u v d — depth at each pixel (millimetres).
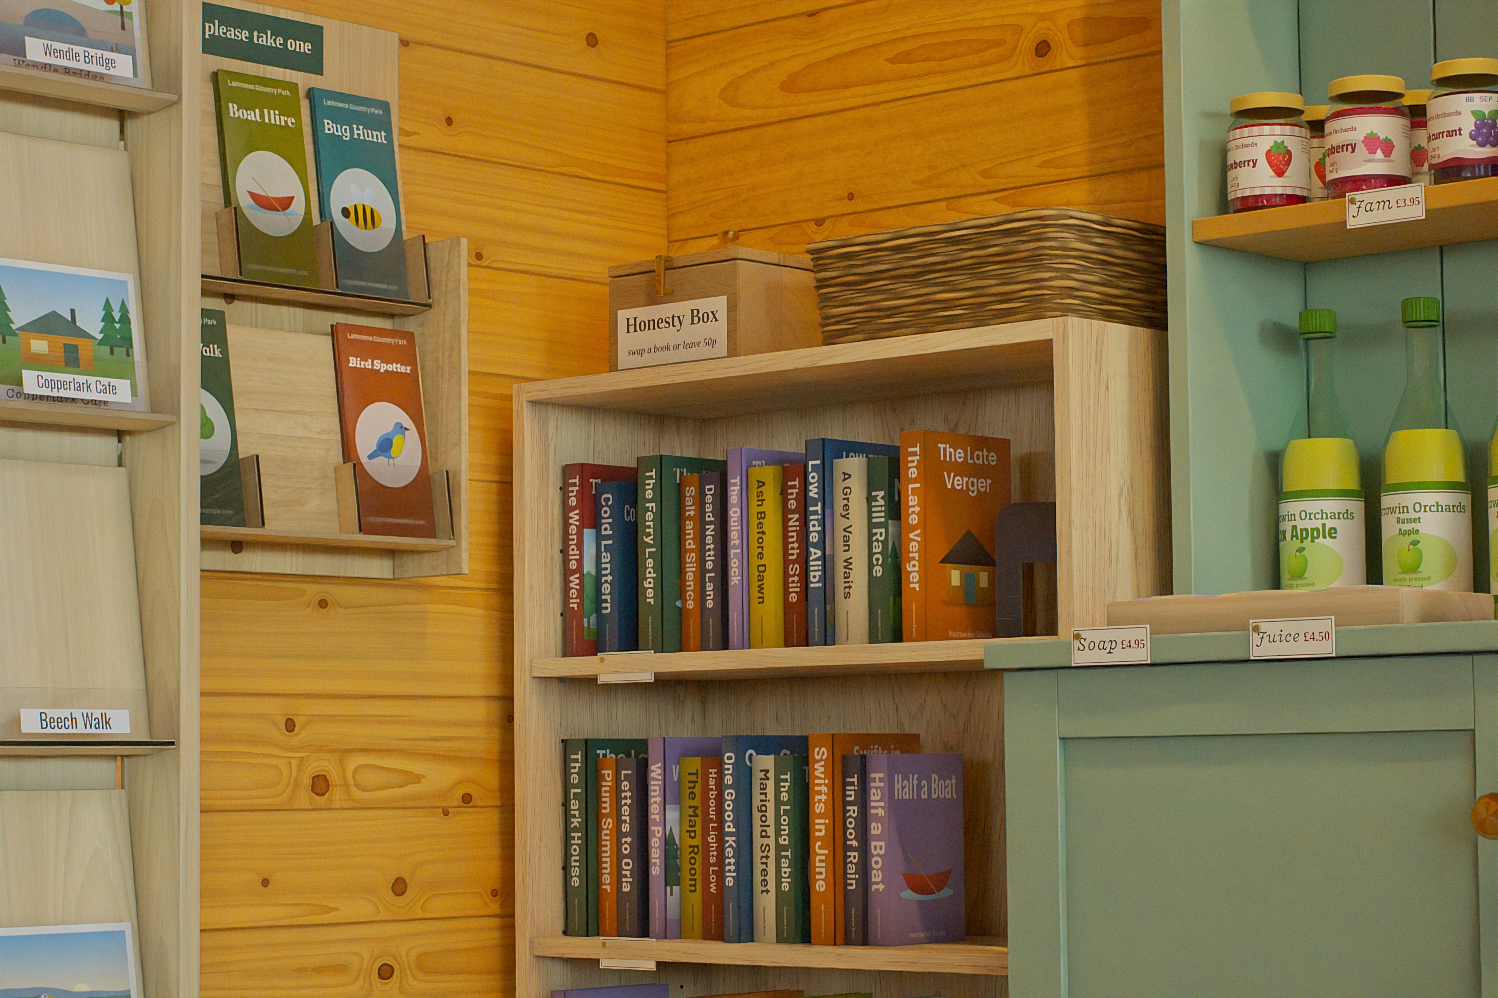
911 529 3116
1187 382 2946
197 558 2437
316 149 3262
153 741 2329
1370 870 2523
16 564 2308
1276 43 3082
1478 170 2788
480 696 3421
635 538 3409
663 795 3308
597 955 3296
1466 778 2472
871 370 3173
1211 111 2997
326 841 3258
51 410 2282
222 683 3175
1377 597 2561
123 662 2359
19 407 2262
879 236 3125
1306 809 2564
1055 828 2713
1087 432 2951
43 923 2303
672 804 3315
